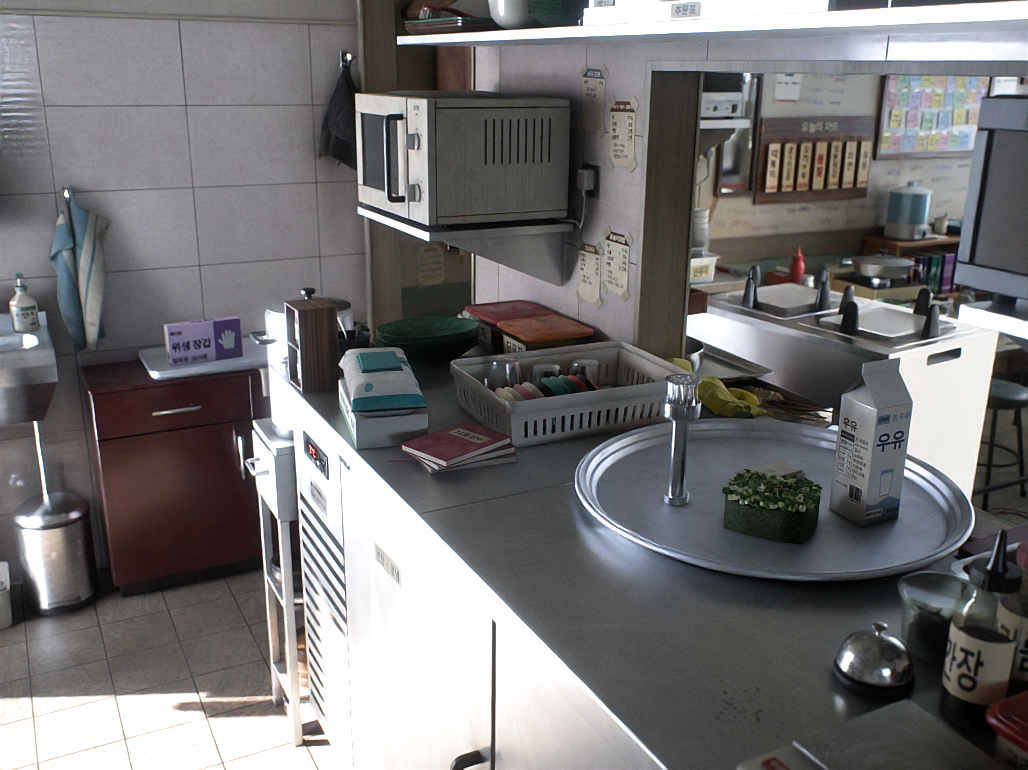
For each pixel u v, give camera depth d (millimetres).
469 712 1482
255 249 3291
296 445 2228
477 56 2500
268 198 3264
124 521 3056
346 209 3396
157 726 2551
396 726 1823
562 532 1398
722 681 1062
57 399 3133
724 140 3929
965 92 4655
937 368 2722
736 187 4186
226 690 2701
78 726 2547
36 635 2949
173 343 3068
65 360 3112
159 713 2602
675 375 1454
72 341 3106
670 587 1254
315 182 3321
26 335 2941
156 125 3046
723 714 1007
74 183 2986
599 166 2066
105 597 3164
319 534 2180
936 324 2738
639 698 1031
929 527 1416
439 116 1978
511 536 1384
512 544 1361
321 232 3378
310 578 2271
